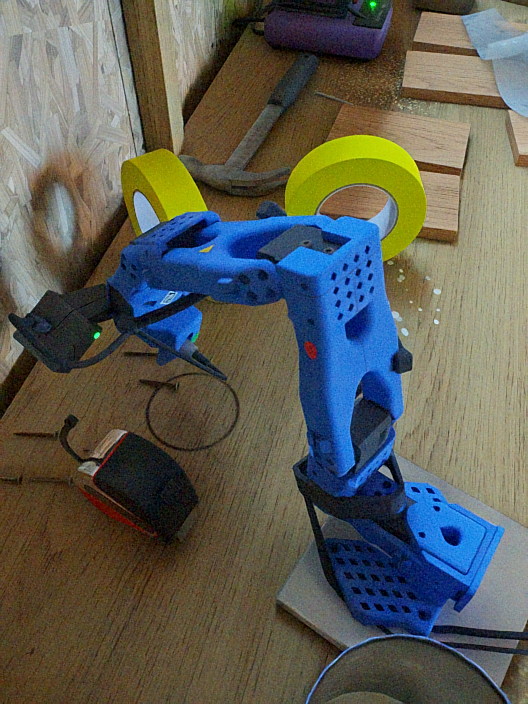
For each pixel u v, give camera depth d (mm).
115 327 592
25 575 442
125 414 529
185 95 853
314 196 568
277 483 488
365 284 293
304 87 879
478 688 288
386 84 882
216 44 939
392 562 416
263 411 531
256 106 846
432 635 403
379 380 340
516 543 441
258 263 294
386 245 617
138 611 427
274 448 508
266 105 848
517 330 589
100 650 411
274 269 292
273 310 606
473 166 757
